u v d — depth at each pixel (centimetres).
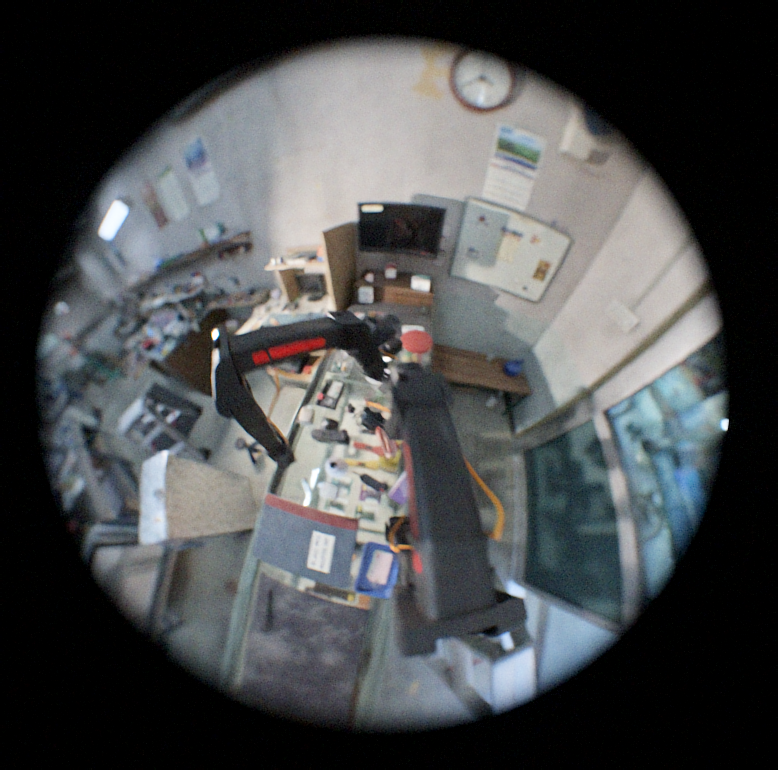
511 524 100.9
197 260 104.7
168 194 46.8
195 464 70.1
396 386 23.8
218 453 128.4
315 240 96.8
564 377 89.9
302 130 37.8
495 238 73.8
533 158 32.2
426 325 89.6
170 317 134.7
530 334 120.4
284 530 36.7
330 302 97.0
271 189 64.9
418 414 17.8
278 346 23.4
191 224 74.0
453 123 31.3
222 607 51.3
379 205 62.1
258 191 64.7
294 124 34.4
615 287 45.2
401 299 98.0
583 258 58.6
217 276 122.3
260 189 63.8
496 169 43.7
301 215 81.6
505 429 150.8
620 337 46.4
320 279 107.4
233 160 44.0
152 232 68.0
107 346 174.5
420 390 20.4
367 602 46.0
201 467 74.1
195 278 115.0
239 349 19.2
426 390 20.4
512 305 106.6
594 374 64.3
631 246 29.4
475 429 151.8
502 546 91.5
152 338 116.3
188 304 146.1
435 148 43.5
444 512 10.7
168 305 153.9
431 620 5.3
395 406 22.9
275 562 30.9
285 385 176.2
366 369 43.7
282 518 38.6
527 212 55.4
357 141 44.6
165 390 165.2
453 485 12.3
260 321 113.4
